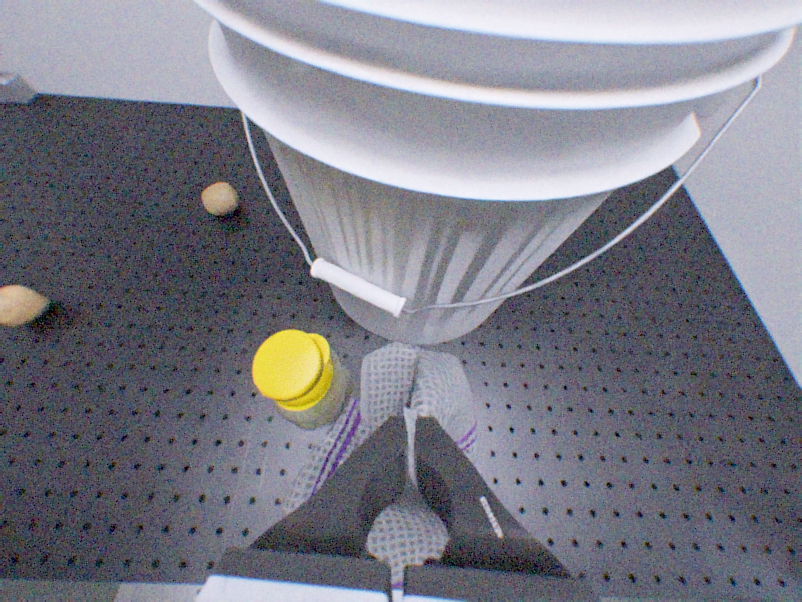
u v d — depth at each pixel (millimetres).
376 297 225
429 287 218
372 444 116
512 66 85
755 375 372
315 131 126
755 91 145
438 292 226
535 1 72
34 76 531
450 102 96
